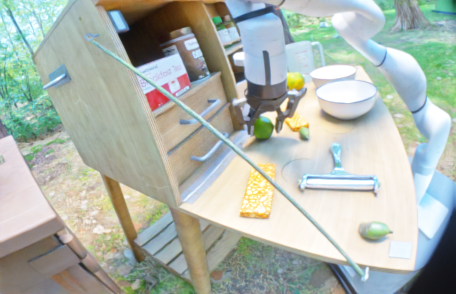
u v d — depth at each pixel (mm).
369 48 138
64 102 502
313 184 149
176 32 364
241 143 356
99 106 350
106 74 285
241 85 447
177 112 329
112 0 230
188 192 297
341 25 171
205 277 329
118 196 621
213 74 395
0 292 141
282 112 259
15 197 219
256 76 240
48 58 457
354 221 67
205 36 391
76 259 185
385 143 91
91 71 317
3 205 204
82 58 321
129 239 666
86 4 242
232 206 217
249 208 185
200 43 412
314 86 384
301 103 355
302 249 92
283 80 218
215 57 395
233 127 425
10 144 604
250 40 217
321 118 258
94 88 335
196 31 404
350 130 173
